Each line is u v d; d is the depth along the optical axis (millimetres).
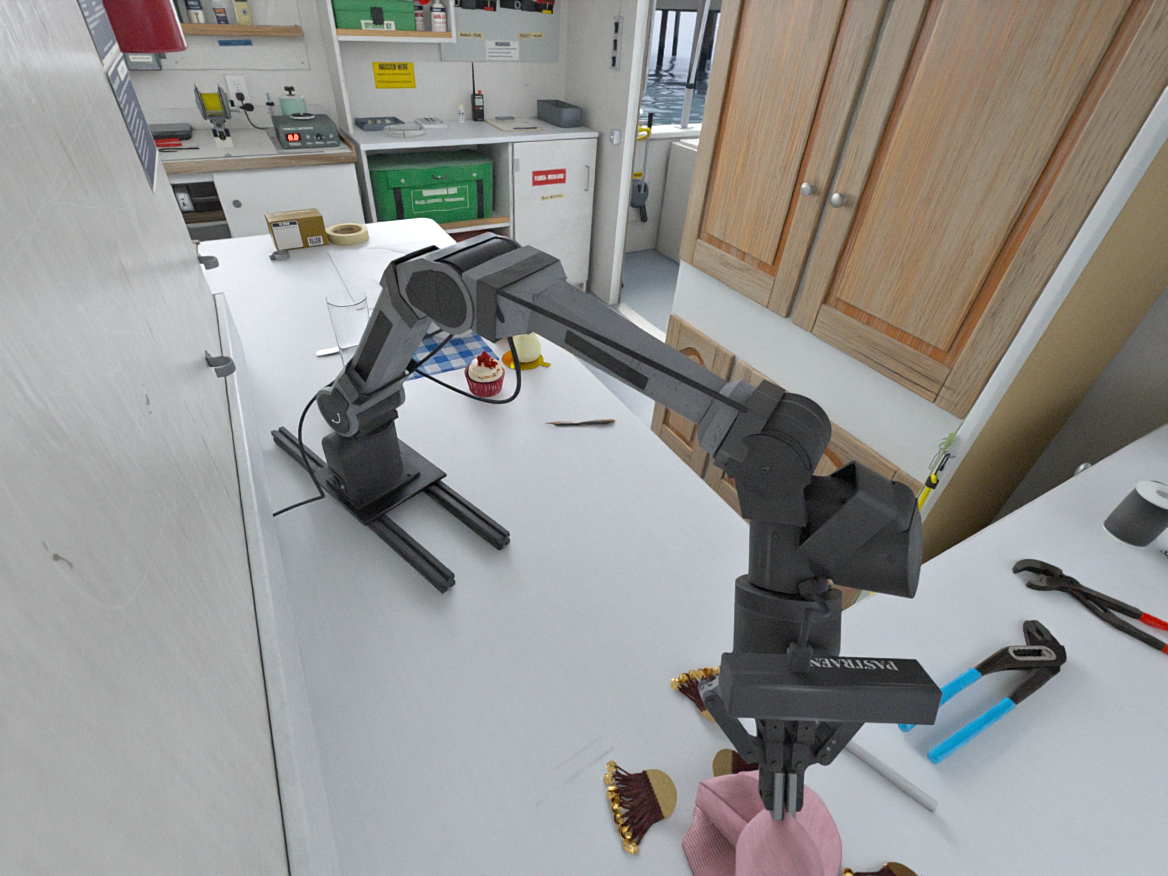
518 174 2831
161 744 227
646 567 685
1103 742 545
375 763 498
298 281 1277
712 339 1814
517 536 713
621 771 503
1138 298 1164
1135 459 906
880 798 496
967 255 1083
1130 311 1186
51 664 168
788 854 405
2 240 222
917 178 1125
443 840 456
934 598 670
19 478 182
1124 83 833
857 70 1168
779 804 411
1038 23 902
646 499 777
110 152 477
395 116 2833
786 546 392
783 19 1286
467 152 2991
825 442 377
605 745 520
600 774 500
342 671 563
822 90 1257
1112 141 861
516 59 2941
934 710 332
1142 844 478
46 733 156
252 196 2237
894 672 343
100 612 209
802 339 1504
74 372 254
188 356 550
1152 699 582
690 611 638
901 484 361
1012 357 1029
